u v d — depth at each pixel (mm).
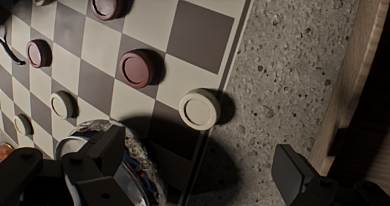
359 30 147
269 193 197
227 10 190
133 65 209
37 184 63
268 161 194
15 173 55
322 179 87
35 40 252
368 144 166
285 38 181
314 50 176
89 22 230
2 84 303
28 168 60
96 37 230
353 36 158
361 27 145
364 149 167
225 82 197
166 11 205
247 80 192
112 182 63
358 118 166
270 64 186
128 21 217
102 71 232
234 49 192
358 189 81
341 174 173
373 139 164
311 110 181
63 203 67
